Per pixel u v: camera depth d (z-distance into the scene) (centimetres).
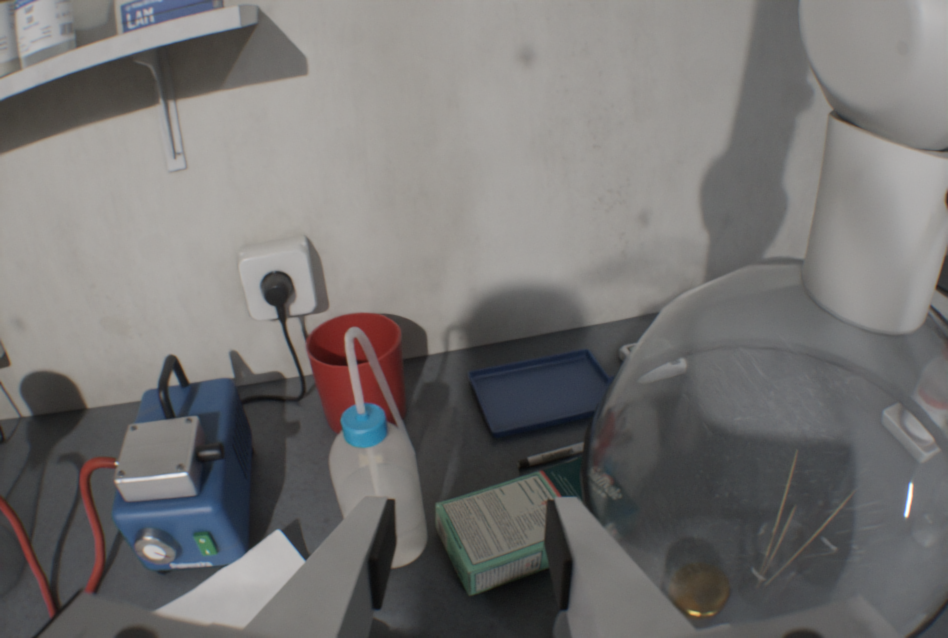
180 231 62.9
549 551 13.4
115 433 66.0
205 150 59.2
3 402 65.7
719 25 66.1
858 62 16.9
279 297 63.3
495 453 63.5
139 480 42.2
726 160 76.9
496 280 77.4
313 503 57.5
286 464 62.5
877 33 15.4
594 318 84.7
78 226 58.4
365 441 44.0
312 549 52.2
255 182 62.8
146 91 53.7
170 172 59.1
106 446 63.7
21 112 49.1
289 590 9.4
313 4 54.5
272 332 72.8
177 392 57.2
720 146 75.5
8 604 40.0
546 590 47.7
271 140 60.9
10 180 52.4
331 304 73.0
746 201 81.4
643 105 69.8
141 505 43.1
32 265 58.4
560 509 13.6
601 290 82.5
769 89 72.6
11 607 39.8
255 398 72.2
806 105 75.4
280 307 64.6
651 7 63.1
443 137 66.0
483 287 77.4
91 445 63.6
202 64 54.3
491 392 72.3
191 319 68.8
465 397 72.2
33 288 59.8
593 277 81.1
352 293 73.0
